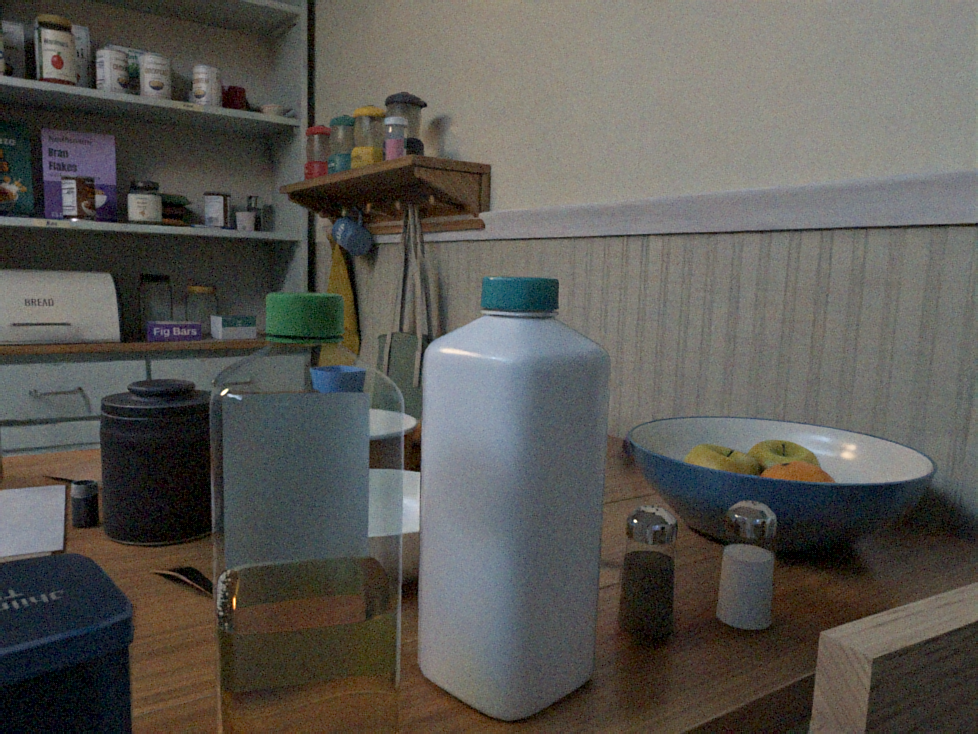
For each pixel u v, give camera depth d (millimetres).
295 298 311
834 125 836
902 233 780
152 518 620
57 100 1879
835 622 527
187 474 630
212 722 388
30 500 724
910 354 779
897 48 775
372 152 1605
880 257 800
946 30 735
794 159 880
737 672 455
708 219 977
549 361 375
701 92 989
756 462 698
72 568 319
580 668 425
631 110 1097
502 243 1392
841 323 841
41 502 719
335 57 2005
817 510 580
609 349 1162
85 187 1857
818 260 861
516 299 394
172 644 467
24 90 1779
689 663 464
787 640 498
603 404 411
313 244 2210
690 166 1010
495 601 387
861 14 805
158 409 612
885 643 229
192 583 520
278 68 2246
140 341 1936
